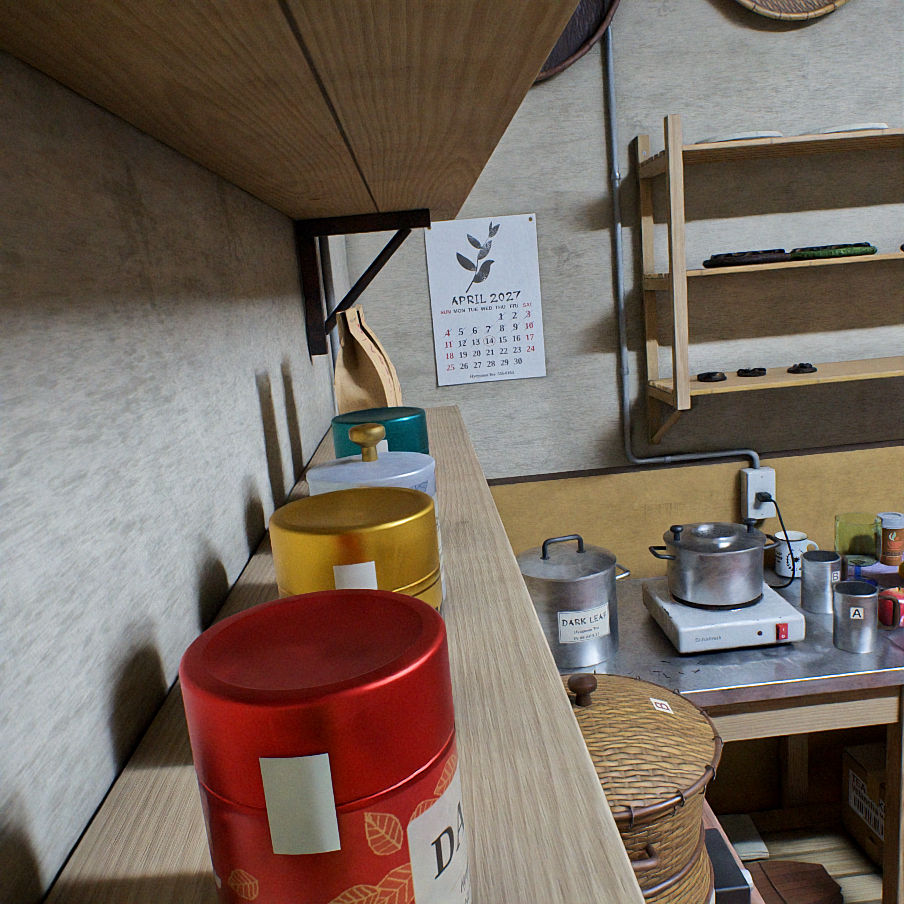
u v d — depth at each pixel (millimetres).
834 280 1943
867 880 1849
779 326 1957
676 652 1648
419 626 223
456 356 1927
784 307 1949
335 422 601
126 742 362
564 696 375
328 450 1029
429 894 210
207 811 209
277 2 277
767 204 1900
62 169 352
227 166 595
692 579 1665
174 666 435
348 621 232
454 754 222
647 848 894
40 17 270
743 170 1882
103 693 343
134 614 386
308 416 1021
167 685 422
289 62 349
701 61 1831
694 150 1630
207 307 576
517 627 454
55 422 323
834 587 1600
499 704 373
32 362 308
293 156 579
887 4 1827
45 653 297
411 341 1919
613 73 1807
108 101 385
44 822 284
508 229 1877
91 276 373
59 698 304
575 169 1862
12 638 275
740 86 1845
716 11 1811
